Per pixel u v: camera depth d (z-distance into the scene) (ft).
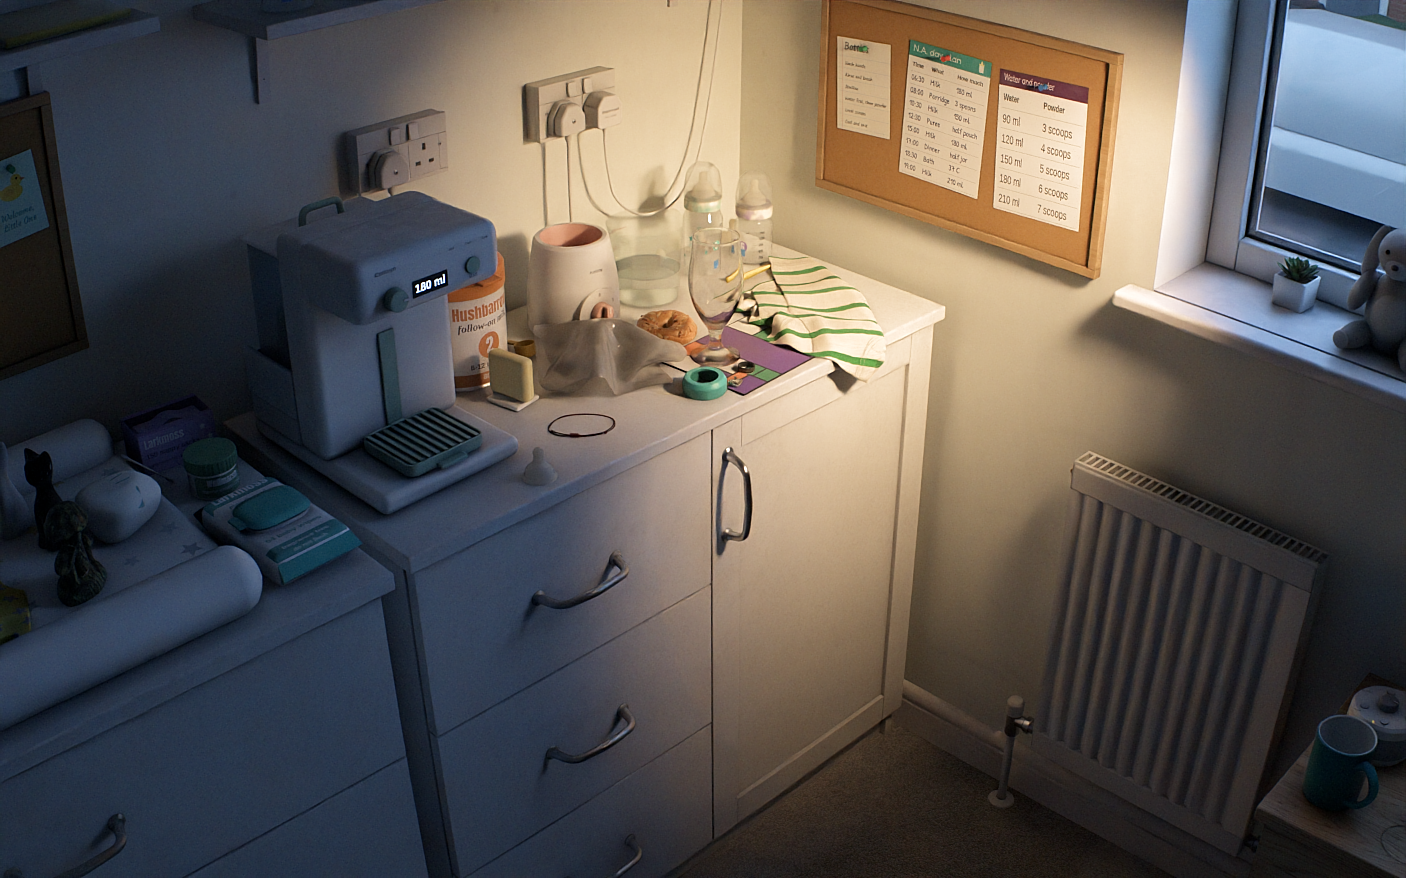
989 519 7.769
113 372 5.633
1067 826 7.996
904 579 8.055
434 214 5.451
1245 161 6.578
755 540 6.917
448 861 6.087
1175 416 6.738
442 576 5.427
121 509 4.782
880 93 7.215
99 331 5.519
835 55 7.330
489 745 5.944
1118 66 6.241
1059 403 7.187
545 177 7.102
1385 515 6.124
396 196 5.625
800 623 7.463
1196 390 6.609
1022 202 6.865
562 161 7.149
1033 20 6.512
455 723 5.745
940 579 8.174
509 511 5.533
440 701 5.638
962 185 7.072
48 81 4.969
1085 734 7.489
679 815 7.194
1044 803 8.141
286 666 4.769
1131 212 6.524
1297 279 6.404
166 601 4.382
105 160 5.282
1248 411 6.451
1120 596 7.011
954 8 6.786
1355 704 5.806
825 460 7.126
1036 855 7.791
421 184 6.544
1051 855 7.790
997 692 8.169
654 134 7.560
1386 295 5.958
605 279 6.739
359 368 5.573
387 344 5.629
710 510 6.535
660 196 7.757
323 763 5.040
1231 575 6.516
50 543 4.761
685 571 6.550
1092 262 6.697
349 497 5.569
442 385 5.949
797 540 7.182
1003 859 7.762
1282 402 6.311
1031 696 7.996
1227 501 6.691
